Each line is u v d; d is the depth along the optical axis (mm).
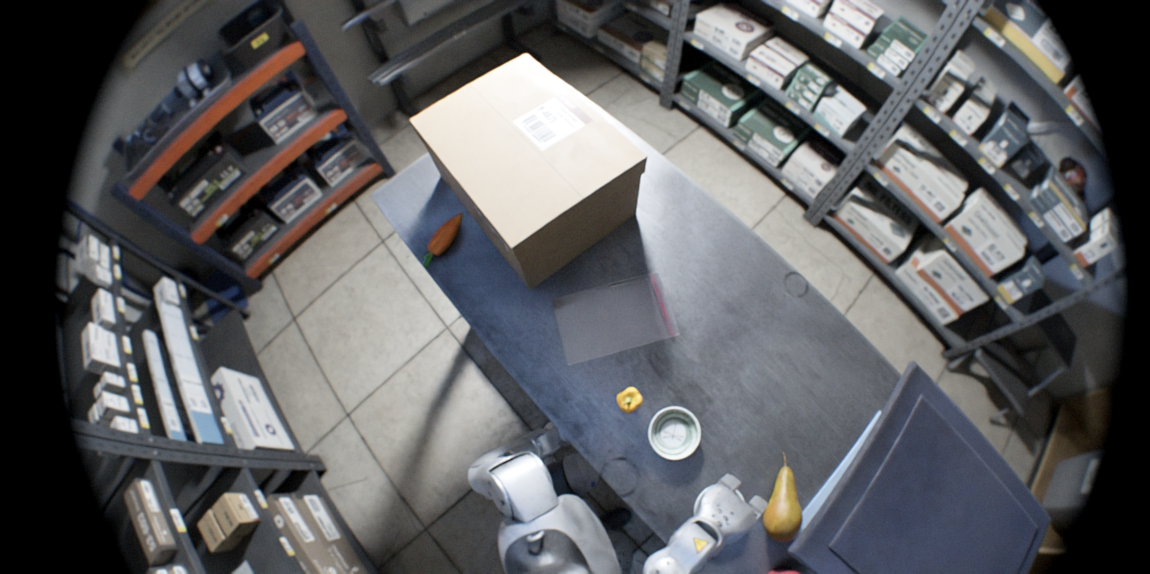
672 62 1911
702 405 772
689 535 471
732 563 664
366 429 1618
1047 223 925
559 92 801
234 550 962
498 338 825
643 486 721
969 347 1501
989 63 1060
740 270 870
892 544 450
